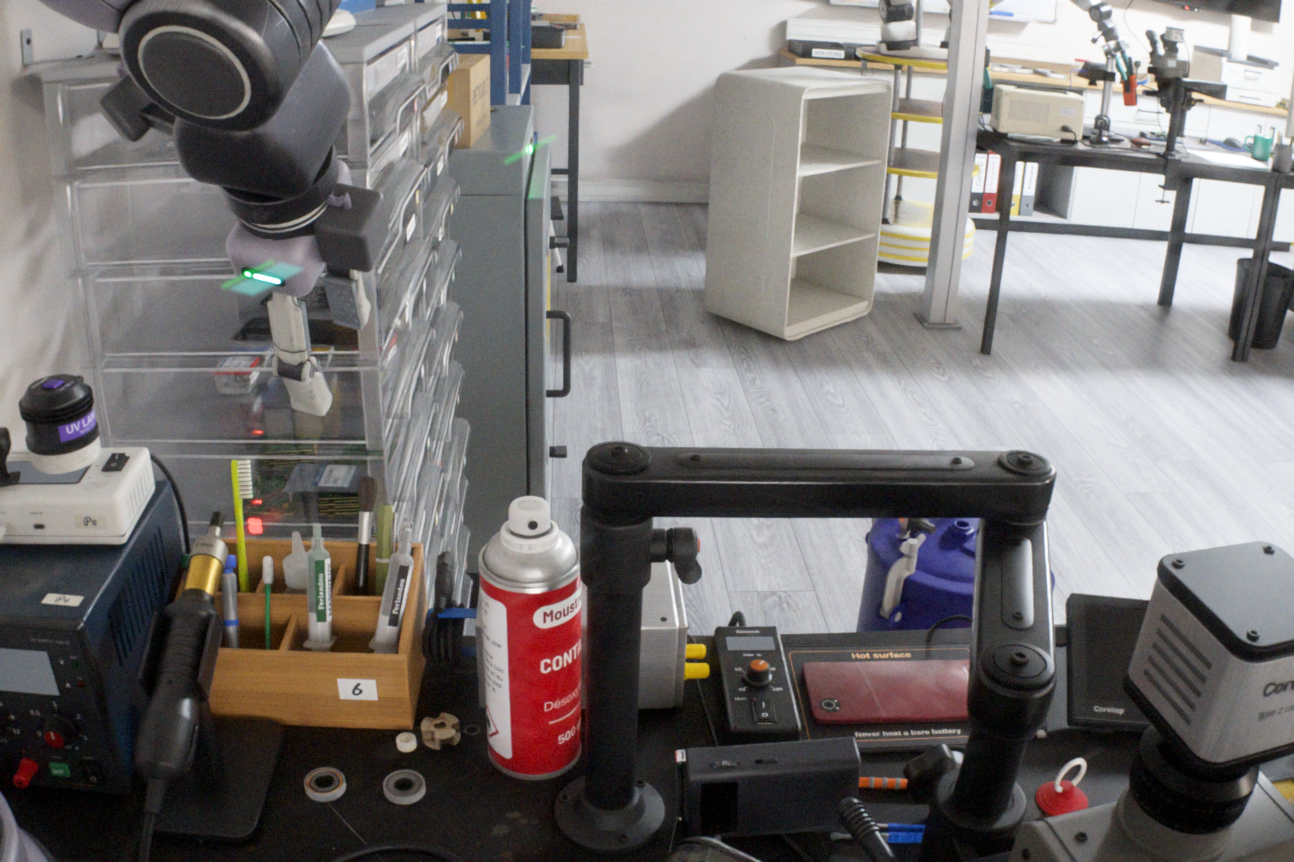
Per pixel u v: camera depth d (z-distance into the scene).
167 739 0.653
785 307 3.677
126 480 0.775
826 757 0.720
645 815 0.757
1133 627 0.885
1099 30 3.770
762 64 5.340
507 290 1.982
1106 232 5.403
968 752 0.544
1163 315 4.254
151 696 0.679
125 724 0.750
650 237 4.953
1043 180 5.574
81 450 0.781
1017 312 4.181
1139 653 0.374
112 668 0.732
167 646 0.705
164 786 0.647
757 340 3.785
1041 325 4.052
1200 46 5.159
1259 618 0.329
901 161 4.564
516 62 3.104
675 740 0.846
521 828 0.753
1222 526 2.657
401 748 0.820
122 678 0.750
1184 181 4.139
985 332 3.707
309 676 0.820
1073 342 3.895
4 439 0.739
